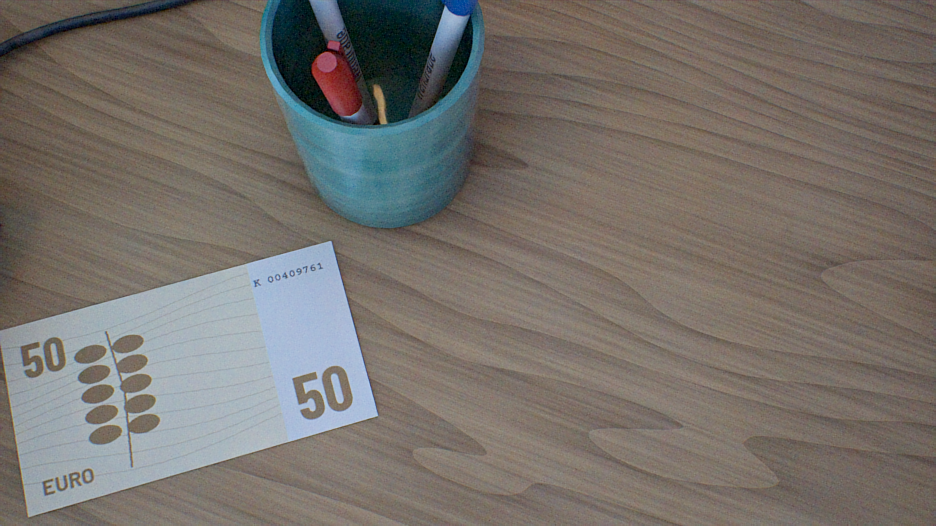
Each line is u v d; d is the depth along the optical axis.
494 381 0.433
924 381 0.435
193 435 0.424
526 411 0.429
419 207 0.433
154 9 0.481
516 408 0.429
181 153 0.463
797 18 0.487
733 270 0.449
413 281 0.446
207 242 0.450
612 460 0.423
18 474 0.419
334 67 0.315
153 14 0.485
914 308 0.444
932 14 0.489
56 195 0.456
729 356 0.437
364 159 0.377
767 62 0.480
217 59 0.478
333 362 0.434
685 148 0.466
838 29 0.486
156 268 0.446
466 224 0.454
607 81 0.476
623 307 0.443
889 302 0.445
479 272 0.447
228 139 0.465
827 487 0.421
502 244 0.451
